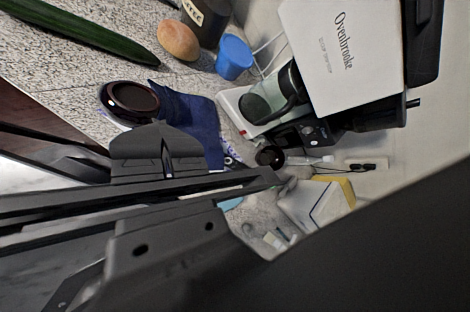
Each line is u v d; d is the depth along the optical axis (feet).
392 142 1.246
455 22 0.675
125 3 0.764
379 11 0.356
